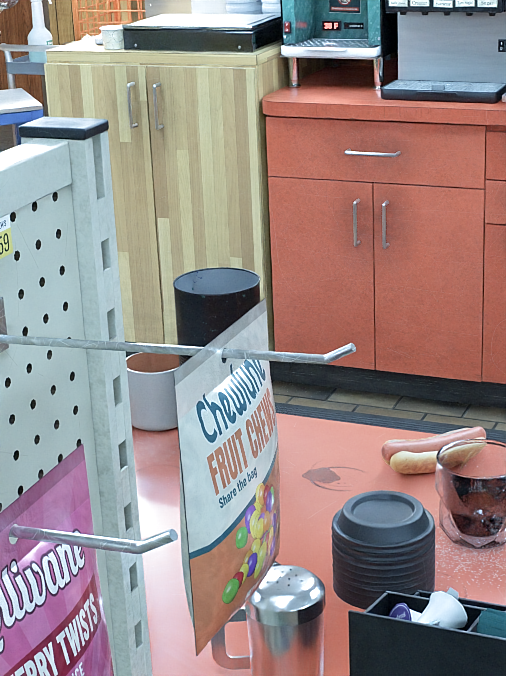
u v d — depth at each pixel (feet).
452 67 12.043
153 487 4.977
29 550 1.936
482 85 11.843
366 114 11.746
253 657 3.736
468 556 4.405
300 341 12.856
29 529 1.877
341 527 4.150
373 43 12.132
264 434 2.603
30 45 14.583
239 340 2.570
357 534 4.088
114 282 3.087
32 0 14.851
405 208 11.974
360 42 12.407
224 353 2.502
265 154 12.521
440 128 11.596
